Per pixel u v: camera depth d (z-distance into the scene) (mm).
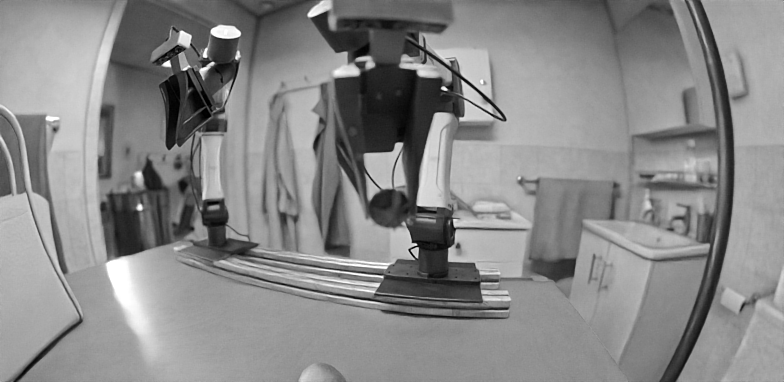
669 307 486
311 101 1454
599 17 974
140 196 1139
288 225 1497
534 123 1176
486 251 1001
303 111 1473
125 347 216
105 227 1466
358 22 154
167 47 256
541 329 362
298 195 1531
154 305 362
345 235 1389
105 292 334
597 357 256
